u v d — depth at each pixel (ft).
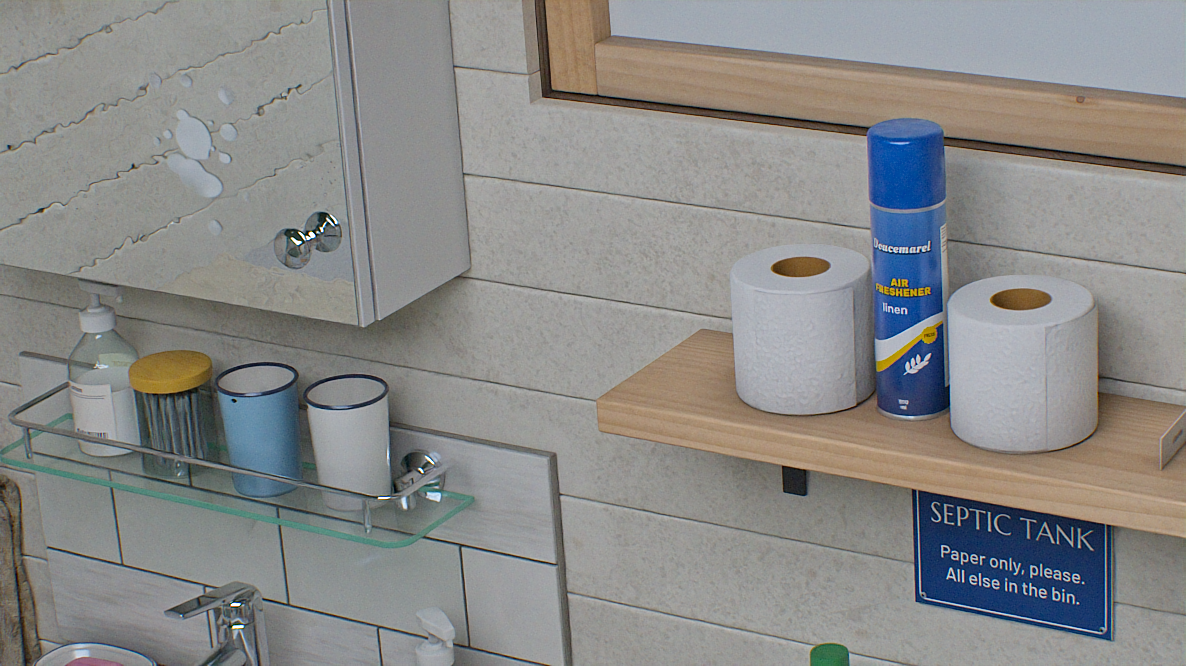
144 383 8.758
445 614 8.669
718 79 7.922
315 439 8.520
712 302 8.052
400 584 8.937
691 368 7.822
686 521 8.351
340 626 9.129
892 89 7.651
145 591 9.543
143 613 9.583
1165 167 7.315
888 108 7.676
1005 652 7.921
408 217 8.157
